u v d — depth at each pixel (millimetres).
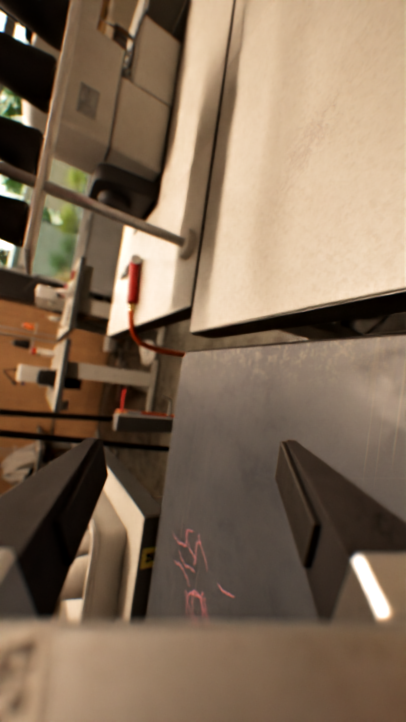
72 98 538
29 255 345
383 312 209
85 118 550
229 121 393
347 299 200
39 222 388
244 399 308
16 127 353
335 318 239
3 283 3351
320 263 224
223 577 293
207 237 397
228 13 454
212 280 366
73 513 76
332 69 244
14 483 2771
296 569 224
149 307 565
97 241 4076
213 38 493
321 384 230
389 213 183
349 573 54
